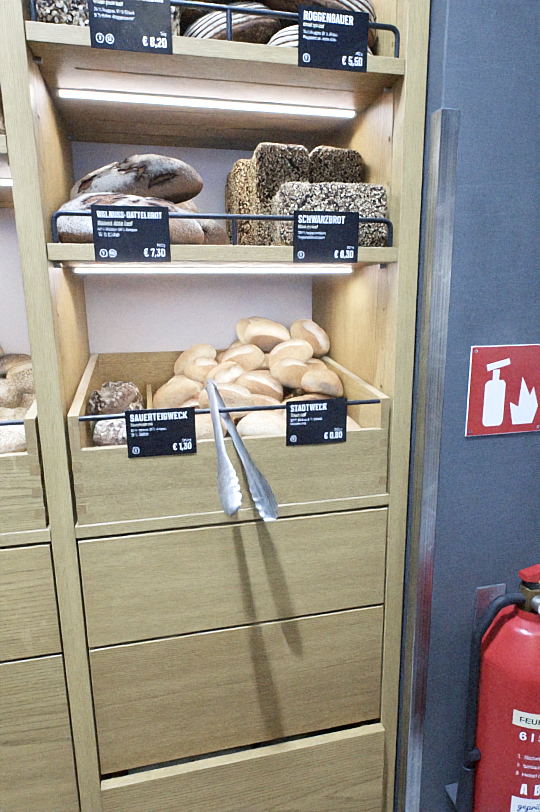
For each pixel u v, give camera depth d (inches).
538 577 34.18
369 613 38.90
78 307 41.62
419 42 31.25
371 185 33.33
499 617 35.68
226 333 50.33
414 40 31.16
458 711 41.04
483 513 37.68
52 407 30.69
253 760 38.01
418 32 31.11
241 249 31.40
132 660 35.23
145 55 28.60
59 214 28.86
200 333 49.76
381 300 36.55
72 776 36.01
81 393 35.62
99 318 47.39
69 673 34.36
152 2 27.55
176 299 48.61
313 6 29.35
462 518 37.35
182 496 33.82
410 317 34.76
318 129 41.53
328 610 38.02
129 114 37.69
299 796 39.68
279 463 34.91
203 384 42.92
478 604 39.00
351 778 40.50
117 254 29.79
